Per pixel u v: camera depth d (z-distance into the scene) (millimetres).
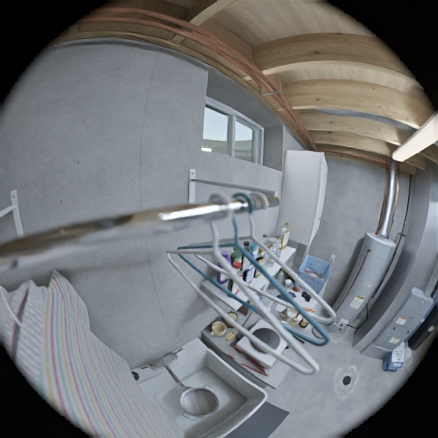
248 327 809
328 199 1622
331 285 1688
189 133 413
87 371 65
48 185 166
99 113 205
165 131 356
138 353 455
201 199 527
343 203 1457
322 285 978
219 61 340
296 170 909
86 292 283
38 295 59
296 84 548
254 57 358
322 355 930
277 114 762
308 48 172
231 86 466
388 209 788
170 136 373
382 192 954
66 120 144
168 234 466
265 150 1026
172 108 340
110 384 88
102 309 326
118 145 279
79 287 265
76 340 100
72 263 248
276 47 259
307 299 983
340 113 521
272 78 509
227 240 291
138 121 290
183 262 542
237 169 622
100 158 256
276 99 559
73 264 251
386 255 752
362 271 1025
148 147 339
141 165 343
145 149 335
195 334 747
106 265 330
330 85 389
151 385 402
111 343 349
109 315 346
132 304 412
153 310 485
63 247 59
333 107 461
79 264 265
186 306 618
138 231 102
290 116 724
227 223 669
